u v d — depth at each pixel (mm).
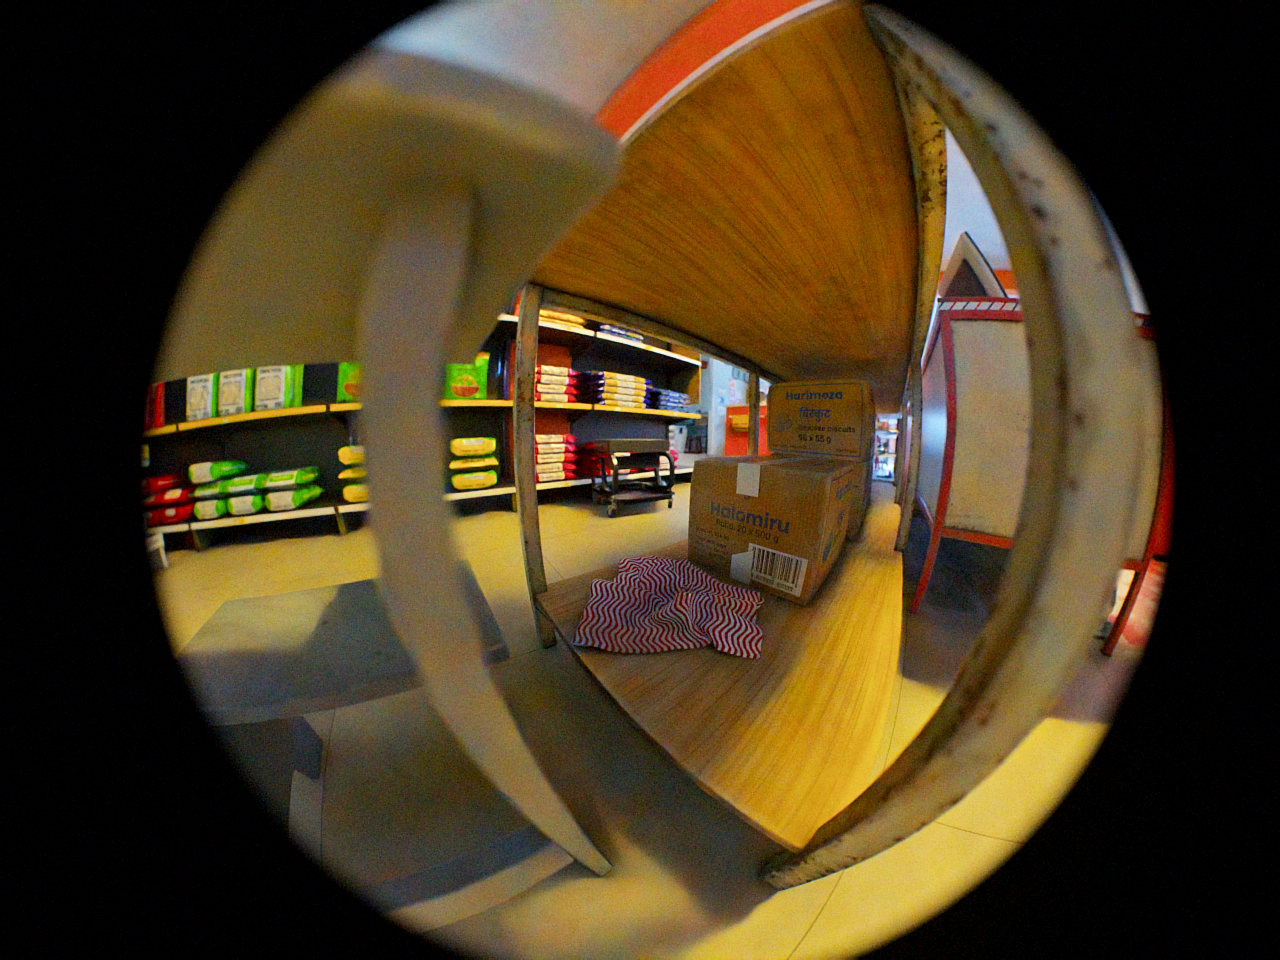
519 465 403
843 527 548
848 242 219
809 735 174
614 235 267
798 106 74
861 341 518
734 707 227
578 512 1455
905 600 534
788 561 426
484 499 1636
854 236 205
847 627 331
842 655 276
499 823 126
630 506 1615
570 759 239
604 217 231
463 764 186
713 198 198
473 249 51
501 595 623
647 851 124
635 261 329
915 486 531
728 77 63
